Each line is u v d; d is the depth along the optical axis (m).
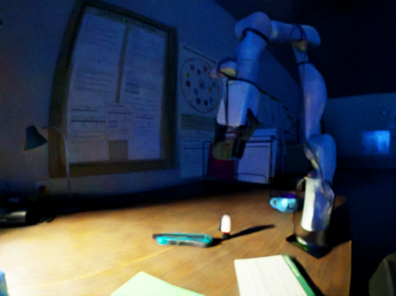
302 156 2.874
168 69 1.209
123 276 0.290
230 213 0.692
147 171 1.132
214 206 0.792
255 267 0.311
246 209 0.725
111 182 0.951
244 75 0.341
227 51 1.842
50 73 0.675
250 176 0.993
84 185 0.831
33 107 0.625
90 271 0.282
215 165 1.204
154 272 0.319
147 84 1.110
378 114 4.047
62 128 0.739
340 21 1.587
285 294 0.212
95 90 0.862
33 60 0.591
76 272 0.265
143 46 1.074
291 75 3.985
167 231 0.537
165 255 0.393
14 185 0.543
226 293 0.252
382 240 0.944
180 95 1.338
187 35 1.397
